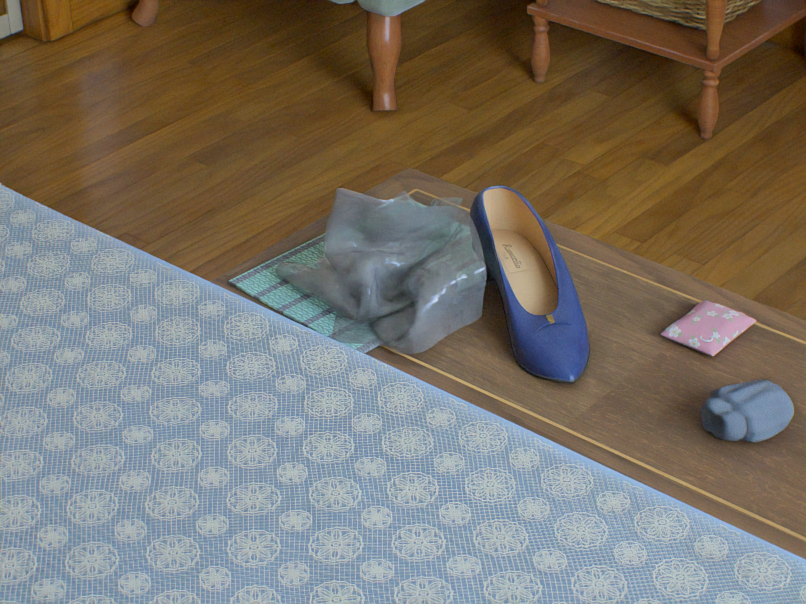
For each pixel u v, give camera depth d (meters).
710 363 1.984
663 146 3.415
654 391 1.943
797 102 3.554
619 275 2.133
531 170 3.348
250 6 3.966
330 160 3.392
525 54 3.749
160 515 1.529
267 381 1.675
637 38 3.431
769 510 1.779
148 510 1.527
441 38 3.818
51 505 1.534
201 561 1.479
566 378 1.942
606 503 1.523
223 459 1.589
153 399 1.664
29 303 1.797
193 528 1.513
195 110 3.566
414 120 3.517
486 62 3.721
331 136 3.469
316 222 2.244
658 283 2.118
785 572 1.449
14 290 1.814
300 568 1.469
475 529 1.506
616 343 2.018
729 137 3.441
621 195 3.268
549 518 1.515
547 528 1.505
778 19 3.491
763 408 1.847
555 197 3.266
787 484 1.811
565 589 1.445
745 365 1.980
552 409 1.920
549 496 1.539
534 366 1.964
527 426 1.896
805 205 3.229
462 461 1.580
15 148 3.450
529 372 1.971
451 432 1.615
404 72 3.689
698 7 3.419
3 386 1.682
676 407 1.919
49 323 1.767
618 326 2.046
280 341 1.726
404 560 1.476
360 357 1.702
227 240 3.161
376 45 3.442
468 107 3.558
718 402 1.855
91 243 1.886
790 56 3.721
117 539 1.500
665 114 3.522
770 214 3.205
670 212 3.216
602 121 3.501
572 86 3.626
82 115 3.556
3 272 1.842
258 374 1.691
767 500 1.791
